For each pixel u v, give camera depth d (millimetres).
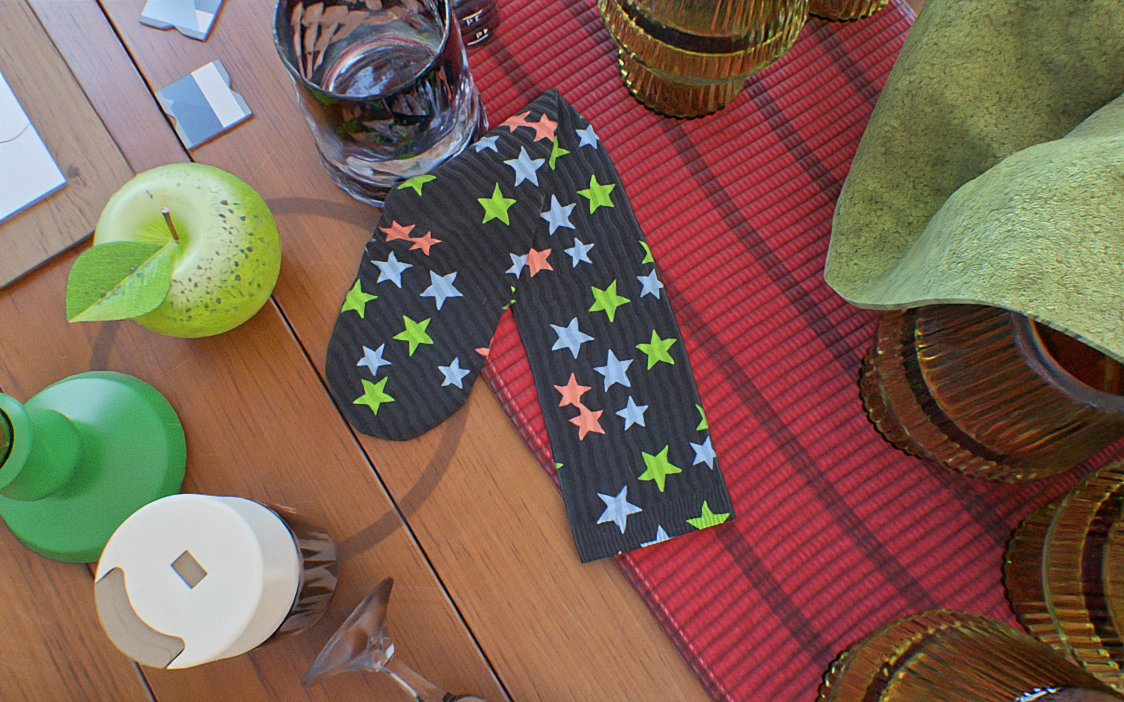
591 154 430
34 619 383
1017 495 394
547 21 453
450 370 405
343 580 387
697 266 421
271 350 413
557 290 412
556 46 450
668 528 385
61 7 459
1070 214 274
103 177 430
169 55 451
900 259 364
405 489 397
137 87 447
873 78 445
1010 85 332
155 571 284
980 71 332
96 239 362
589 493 389
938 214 335
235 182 375
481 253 413
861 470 397
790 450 399
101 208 426
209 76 446
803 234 425
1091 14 300
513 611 384
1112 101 307
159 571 284
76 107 440
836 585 384
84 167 432
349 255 425
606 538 384
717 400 405
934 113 342
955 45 332
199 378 410
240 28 455
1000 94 334
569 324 408
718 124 440
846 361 410
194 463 400
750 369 409
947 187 359
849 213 374
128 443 383
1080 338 263
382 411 401
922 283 310
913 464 398
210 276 356
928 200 364
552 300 411
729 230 426
